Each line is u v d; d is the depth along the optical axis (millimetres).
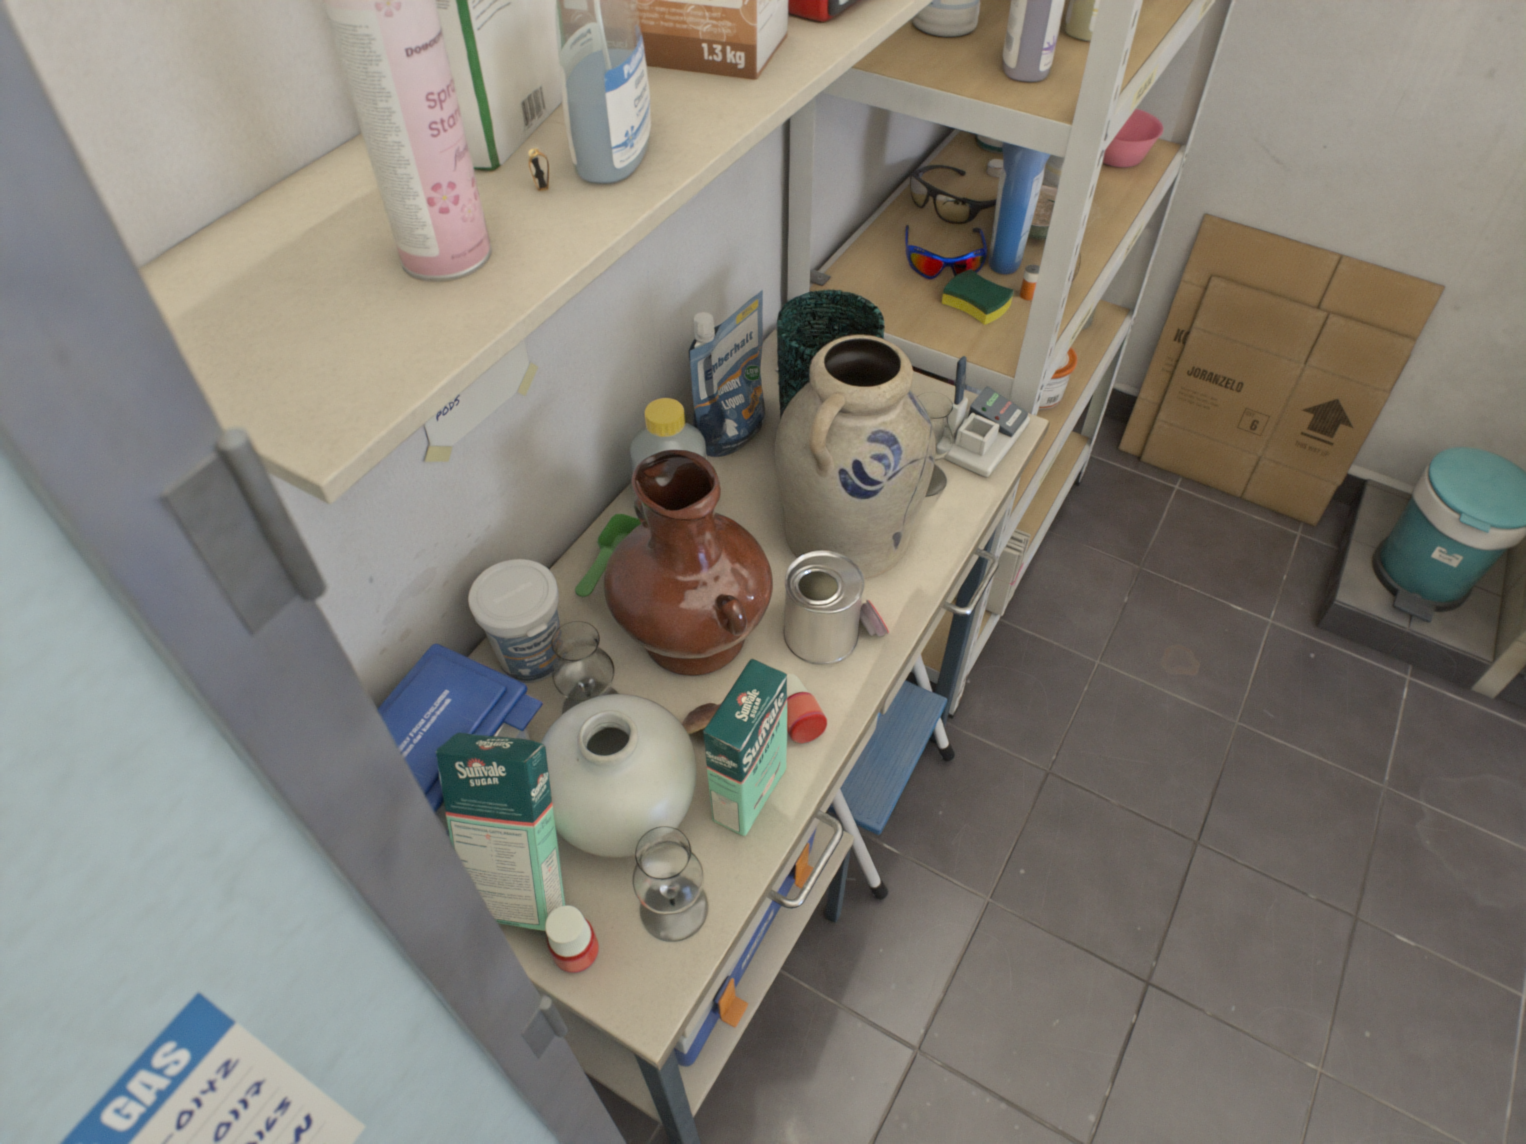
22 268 186
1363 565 2196
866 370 1121
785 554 1250
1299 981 1725
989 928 1794
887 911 1815
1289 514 2418
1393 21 1748
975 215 1654
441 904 433
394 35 519
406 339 596
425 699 986
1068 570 2319
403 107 547
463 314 611
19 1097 273
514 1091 630
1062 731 2050
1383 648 2154
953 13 1252
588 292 1106
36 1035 271
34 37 540
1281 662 2154
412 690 993
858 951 1769
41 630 228
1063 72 1216
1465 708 2076
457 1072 539
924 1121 1593
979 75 1209
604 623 1184
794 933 1470
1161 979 1732
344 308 616
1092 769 1994
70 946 271
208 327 606
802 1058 1656
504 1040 559
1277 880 1844
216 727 289
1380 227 1995
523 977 547
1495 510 1907
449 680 1000
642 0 785
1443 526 1960
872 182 1679
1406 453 2288
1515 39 1667
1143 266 2052
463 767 887
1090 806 1944
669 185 705
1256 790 1961
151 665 260
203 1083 346
